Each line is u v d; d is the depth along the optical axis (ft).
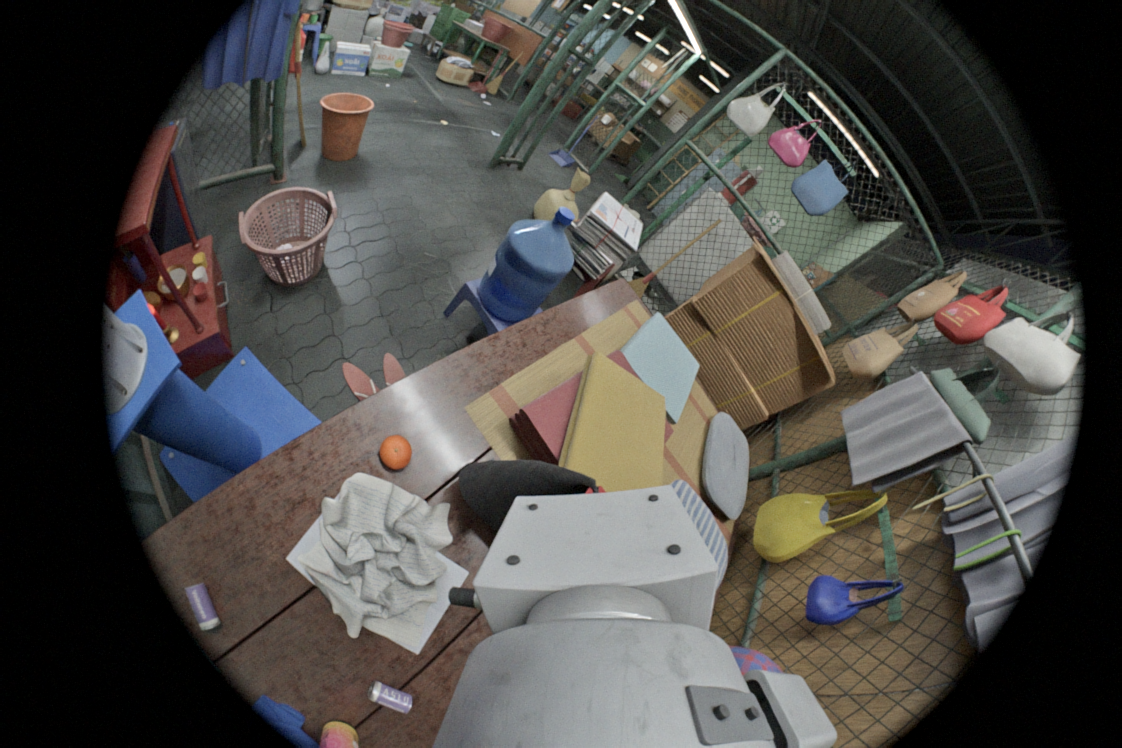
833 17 4.535
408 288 3.742
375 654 0.612
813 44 7.235
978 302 1.453
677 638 0.166
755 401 3.965
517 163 7.232
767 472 3.325
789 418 4.158
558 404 1.646
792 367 3.550
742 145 4.534
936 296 2.248
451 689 0.691
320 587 0.591
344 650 0.532
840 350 4.407
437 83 7.614
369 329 3.098
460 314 4.162
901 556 1.123
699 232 5.812
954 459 1.246
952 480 1.146
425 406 1.452
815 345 3.152
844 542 1.623
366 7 3.810
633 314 3.326
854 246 7.567
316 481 0.883
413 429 1.348
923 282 3.087
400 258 3.845
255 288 2.065
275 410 1.878
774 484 3.064
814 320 3.239
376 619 0.717
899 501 1.527
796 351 3.429
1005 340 0.910
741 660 0.908
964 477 1.038
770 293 3.313
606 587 0.280
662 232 6.135
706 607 0.290
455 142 6.289
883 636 0.687
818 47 7.185
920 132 5.506
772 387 3.846
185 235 1.043
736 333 3.810
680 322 4.254
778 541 1.920
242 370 1.698
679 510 0.449
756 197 11.860
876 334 3.073
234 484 0.564
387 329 3.277
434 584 0.982
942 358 2.085
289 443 0.859
